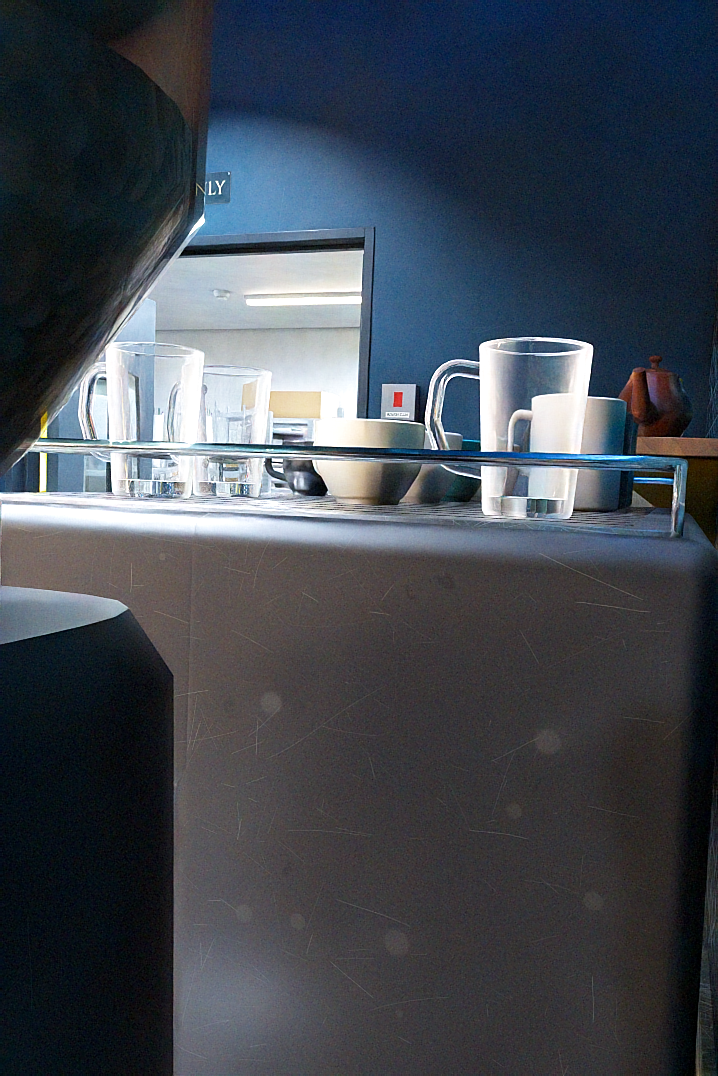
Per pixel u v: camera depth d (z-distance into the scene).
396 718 0.479
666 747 0.435
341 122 2.256
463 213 2.168
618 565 0.439
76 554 0.540
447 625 0.467
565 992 0.457
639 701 0.438
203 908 0.523
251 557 0.502
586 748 0.447
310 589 0.491
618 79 2.039
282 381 7.232
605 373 2.081
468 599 0.463
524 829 0.460
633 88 2.030
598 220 2.069
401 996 0.486
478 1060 0.474
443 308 2.196
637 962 0.445
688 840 0.436
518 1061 0.467
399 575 0.474
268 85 2.314
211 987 0.524
